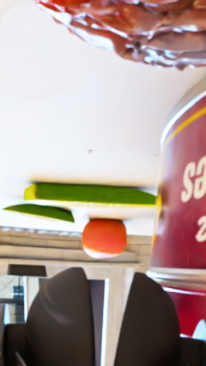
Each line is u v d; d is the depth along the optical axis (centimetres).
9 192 30.7
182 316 12.5
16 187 28.4
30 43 9.8
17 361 7.4
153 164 20.4
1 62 10.8
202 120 11.4
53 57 10.4
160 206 14.6
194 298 11.8
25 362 7.5
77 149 18.1
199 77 11.2
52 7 5.7
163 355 6.8
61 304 6.7
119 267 231.1
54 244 215.6
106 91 12.1
